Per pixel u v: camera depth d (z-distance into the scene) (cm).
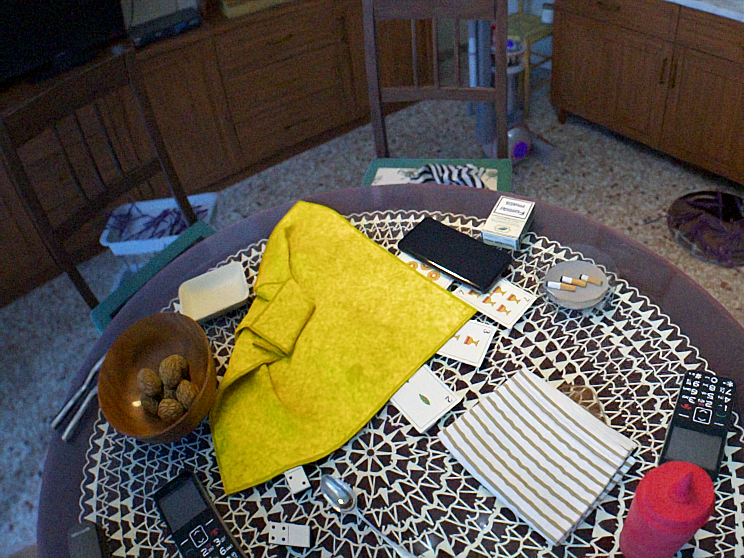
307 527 22.8
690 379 46.5
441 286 54.5
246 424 29.3
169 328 31.2
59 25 75.9
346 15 184.3
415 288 53.0
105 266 90.7
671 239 177.1
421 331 47.5
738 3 183.2
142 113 65.8
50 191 70.8
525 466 35.2
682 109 197.8
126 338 26.1
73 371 53.3
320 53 177.2
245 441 27.7
